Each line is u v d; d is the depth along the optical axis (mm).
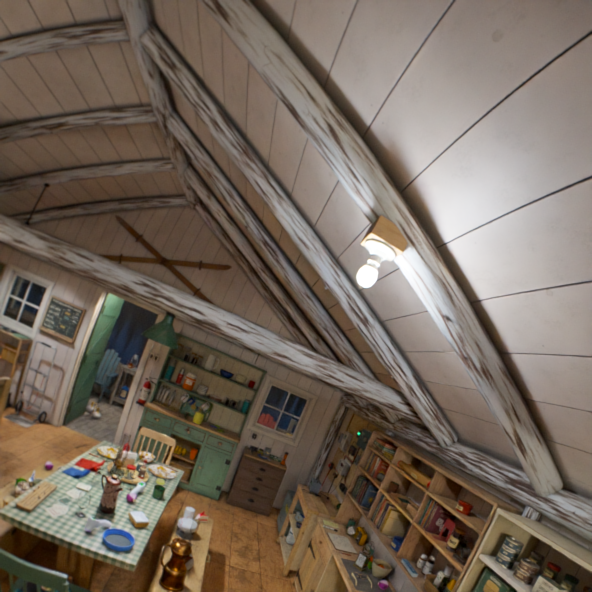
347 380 2481
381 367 2865
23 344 3382
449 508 2012
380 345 2135
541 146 597
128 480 2198
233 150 1589
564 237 733
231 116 1526
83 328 3692
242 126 1532
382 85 752
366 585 2431
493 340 1311
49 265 3334
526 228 805
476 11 435
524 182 703
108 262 1750
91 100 1685
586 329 885
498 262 983
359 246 1619
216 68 1216
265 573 3364
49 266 3337
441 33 521
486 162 738
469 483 2113
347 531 3256
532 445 1448
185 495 4102
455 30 497
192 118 1974
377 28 599
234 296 4410
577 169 577
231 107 1443
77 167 2498
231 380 4450
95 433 4289
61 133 1908
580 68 411
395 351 2171
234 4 683
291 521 3921
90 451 2318
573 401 1155
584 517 1363
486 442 2137
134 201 3527
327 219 1661
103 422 4803
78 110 1731
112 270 1756
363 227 1452
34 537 1782
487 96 588
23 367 3404
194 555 2345
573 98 466
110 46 1261
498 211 834
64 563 1535
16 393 3413
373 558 2969
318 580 2855
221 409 4624
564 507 1470
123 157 2612
